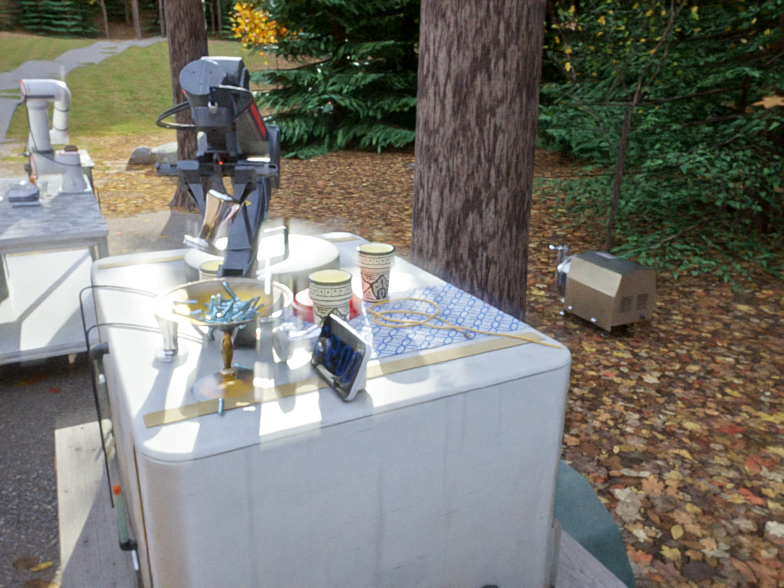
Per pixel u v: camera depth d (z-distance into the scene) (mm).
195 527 855
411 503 1024
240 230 1134
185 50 6781
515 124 2630
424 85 2668
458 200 2700
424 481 1022
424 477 1020
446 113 2614
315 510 938
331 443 914
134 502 1158
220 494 855
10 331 3216
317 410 926
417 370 1053
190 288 999
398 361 1079
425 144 2730
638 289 3699
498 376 1038
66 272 4142
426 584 1098
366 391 982
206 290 1007
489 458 1076
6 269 3727
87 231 2971
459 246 2763
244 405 934
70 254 4537
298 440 887
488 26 2487
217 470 842
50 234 2906
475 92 2562
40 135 3620
